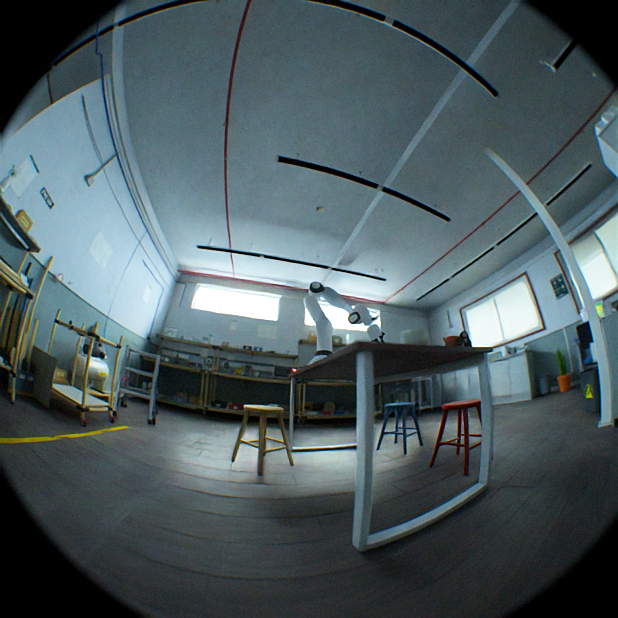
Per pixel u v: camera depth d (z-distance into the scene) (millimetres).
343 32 635
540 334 2483
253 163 1956
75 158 565
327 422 3346
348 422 3332
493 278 3786
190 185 2096
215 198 2372
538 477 350
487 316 3916
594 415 437
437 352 682
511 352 3086
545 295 2453
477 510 369
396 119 1431
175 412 2243
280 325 4420
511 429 1176
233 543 300
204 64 753
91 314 1399
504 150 1364
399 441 1771
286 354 3904
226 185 2110
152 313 3037
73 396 634
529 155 1250
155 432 1168
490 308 3857
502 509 299
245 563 220
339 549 333
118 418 1070
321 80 1111
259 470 948
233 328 4059
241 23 427
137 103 823
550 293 2341
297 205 2599
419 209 2532
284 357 4096
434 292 4789
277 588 143
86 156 694
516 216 2215
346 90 1201
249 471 966
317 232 3097
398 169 1891
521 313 3004
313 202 2553
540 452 544
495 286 3714
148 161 1573
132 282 2279
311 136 1688
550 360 2159
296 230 3056
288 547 333
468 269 3757
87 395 841
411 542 317
